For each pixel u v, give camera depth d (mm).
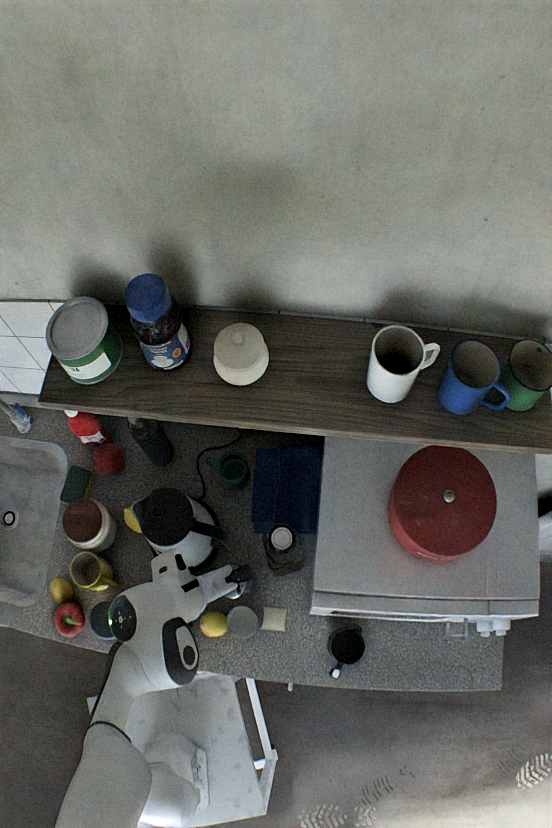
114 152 594
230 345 774
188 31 439
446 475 916
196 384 835
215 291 855
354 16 413
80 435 1224
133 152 594
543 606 1977
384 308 850
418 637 1135
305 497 1251
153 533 1019
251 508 1259
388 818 1661
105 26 429
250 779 1115
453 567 938
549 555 1908
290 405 819
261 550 1222
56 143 577
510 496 988
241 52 462
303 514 1239
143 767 607
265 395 826
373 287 803
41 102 515
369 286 802
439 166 572
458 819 1642
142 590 799
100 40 445
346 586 930
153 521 1027
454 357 785
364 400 821
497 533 960
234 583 991
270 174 618
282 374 840
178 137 572
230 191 650
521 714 1802
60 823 505
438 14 396
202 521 1106
